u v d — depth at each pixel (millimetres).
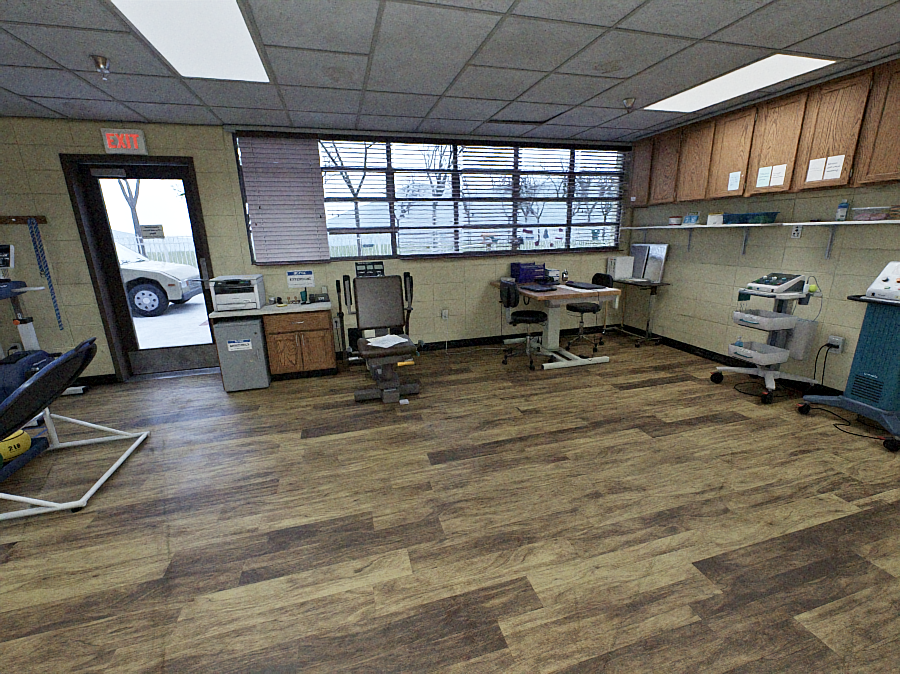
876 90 2586
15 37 2029
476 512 2042
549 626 1446
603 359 4262
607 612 1494
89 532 1967
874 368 2655
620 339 5154
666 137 4182
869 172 2647
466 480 2307
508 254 4790
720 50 2386
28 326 3420
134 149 3558
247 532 1942
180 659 1363
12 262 3197
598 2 1848
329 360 3962
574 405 3255
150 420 3167
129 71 2483
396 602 1555
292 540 1884
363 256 4413
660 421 2953
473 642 1396
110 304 3925
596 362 4246
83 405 3486
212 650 1390
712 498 2105
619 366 4148
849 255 3041
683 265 4504
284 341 3805
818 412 3035
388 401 3176
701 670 1291
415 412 3197
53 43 2109
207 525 1995
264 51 2247
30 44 2113
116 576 1706
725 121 3555
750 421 2921
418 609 1524
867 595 1537
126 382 4024
